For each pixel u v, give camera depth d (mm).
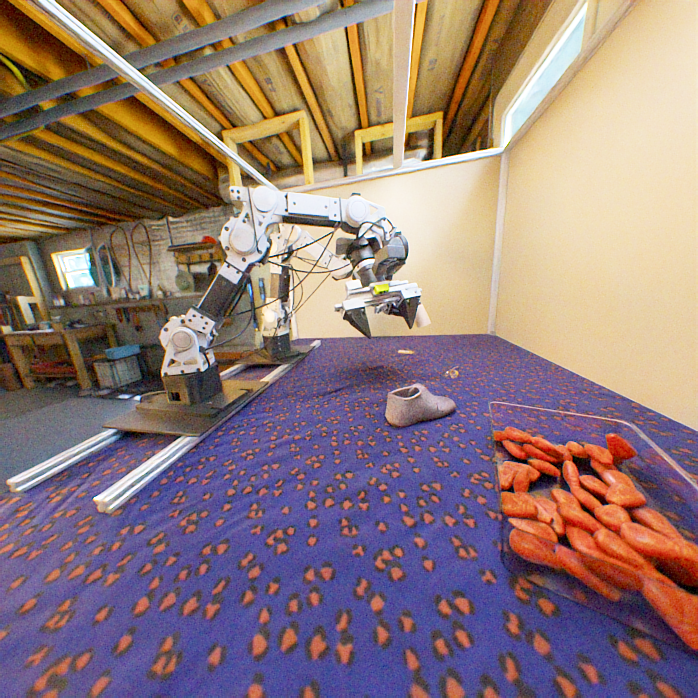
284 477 311
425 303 1076
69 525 265
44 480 338
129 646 167
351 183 1025
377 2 890
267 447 375
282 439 393
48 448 1930
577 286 557
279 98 1406
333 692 142
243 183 2111
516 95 1008
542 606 172
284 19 1004
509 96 1082
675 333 365
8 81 1203
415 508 254
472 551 210
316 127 1669
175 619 180
